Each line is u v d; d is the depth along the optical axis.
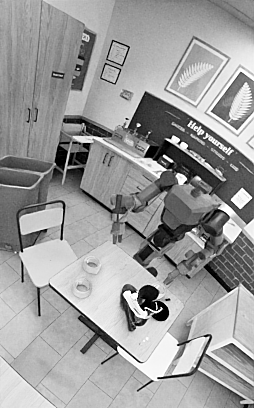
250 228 2.089
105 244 1.252
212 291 2.844
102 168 1.803
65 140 1.705
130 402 1.812
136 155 1.666
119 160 1.646
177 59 0.726
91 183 2.039
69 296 1.037
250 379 1.826
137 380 1.905
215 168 1.688
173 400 2.024
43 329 1.617
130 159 1.580
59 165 2.252
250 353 1.484
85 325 1.813
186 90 1.004
